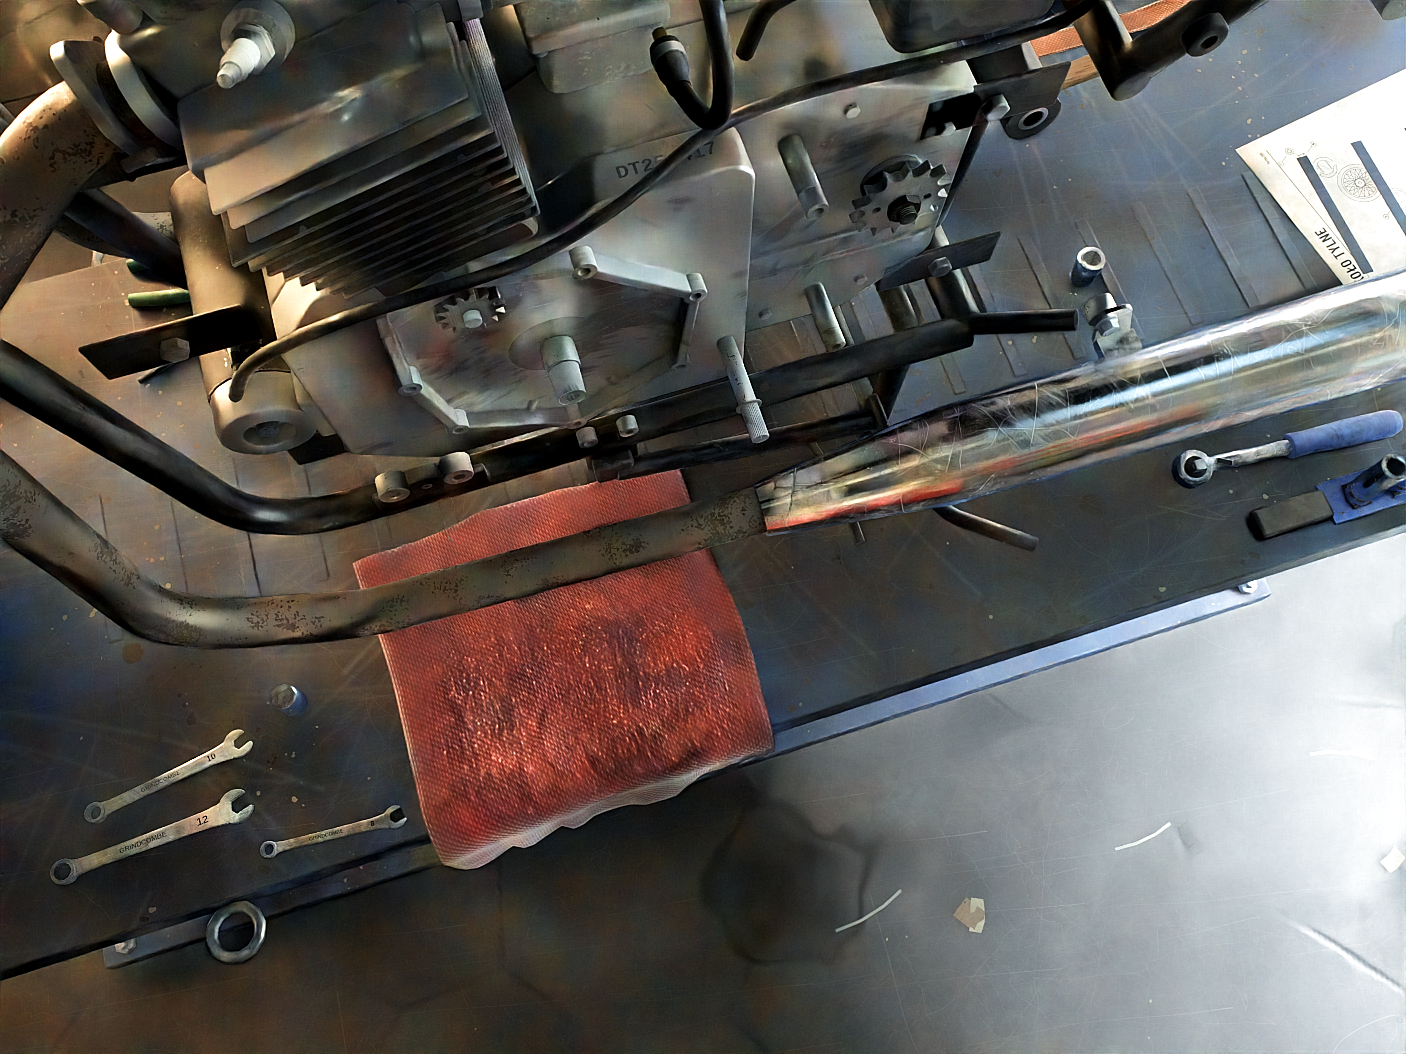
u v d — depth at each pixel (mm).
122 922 936
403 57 475
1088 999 1401
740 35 642
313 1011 1397
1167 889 1443
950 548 1039
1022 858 1455
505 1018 1394
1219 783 1485
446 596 827
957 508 1051
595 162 615
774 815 1472
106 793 969
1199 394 829
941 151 715
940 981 1408
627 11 517
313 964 1414
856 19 655
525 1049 1383
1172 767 1491
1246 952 1419
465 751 971
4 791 969
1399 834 1464
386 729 986
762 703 980
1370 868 1451
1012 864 1452
